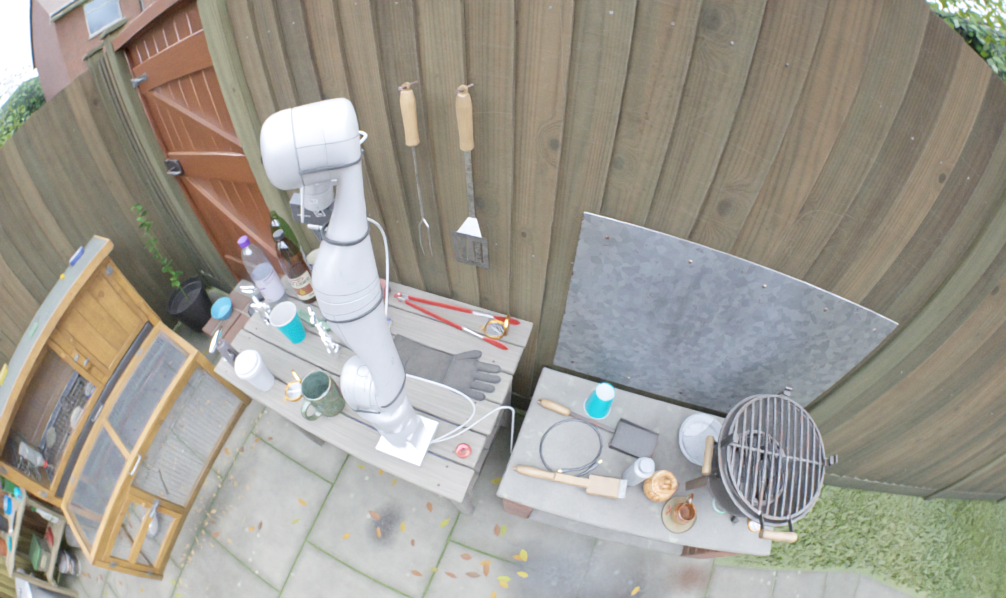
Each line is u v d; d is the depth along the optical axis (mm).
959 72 171
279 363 986
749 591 1096
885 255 510
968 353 487
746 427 858
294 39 613
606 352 1081
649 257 766
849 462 1118
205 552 1128
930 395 668
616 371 1139
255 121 844
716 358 926
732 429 761
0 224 469
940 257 423
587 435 1110
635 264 795
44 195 738
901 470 1018
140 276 1558
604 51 499
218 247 1715
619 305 912
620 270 825
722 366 941
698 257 715
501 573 1241
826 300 640
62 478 705
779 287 678
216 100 881
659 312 879
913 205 404
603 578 1218
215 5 518
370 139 803
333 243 406
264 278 1000
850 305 615
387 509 1388
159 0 487
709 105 500
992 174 222
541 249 895
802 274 649
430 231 981
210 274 1987
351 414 903
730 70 437
